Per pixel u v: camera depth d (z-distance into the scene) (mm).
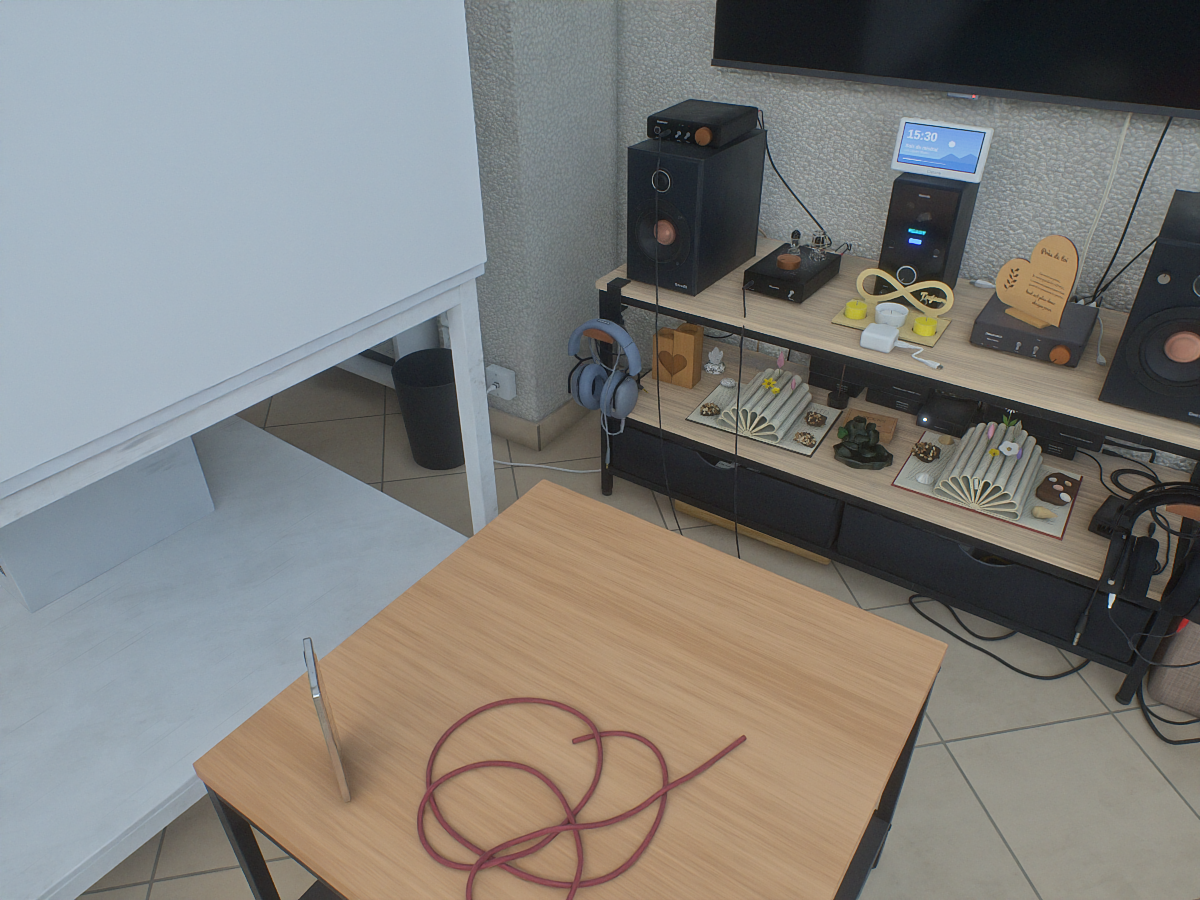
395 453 2132
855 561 1658
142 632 1329
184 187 835
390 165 1025
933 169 1460
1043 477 1592
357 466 2088
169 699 1221
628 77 1916
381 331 1122
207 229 868
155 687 1239
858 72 1523
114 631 1331
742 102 1794
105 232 790
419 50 1003
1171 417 1244
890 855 1255
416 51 1000
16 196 723
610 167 2020
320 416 2281
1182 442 1218
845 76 1538
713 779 852
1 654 1295
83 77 733
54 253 761
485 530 1176
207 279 886
